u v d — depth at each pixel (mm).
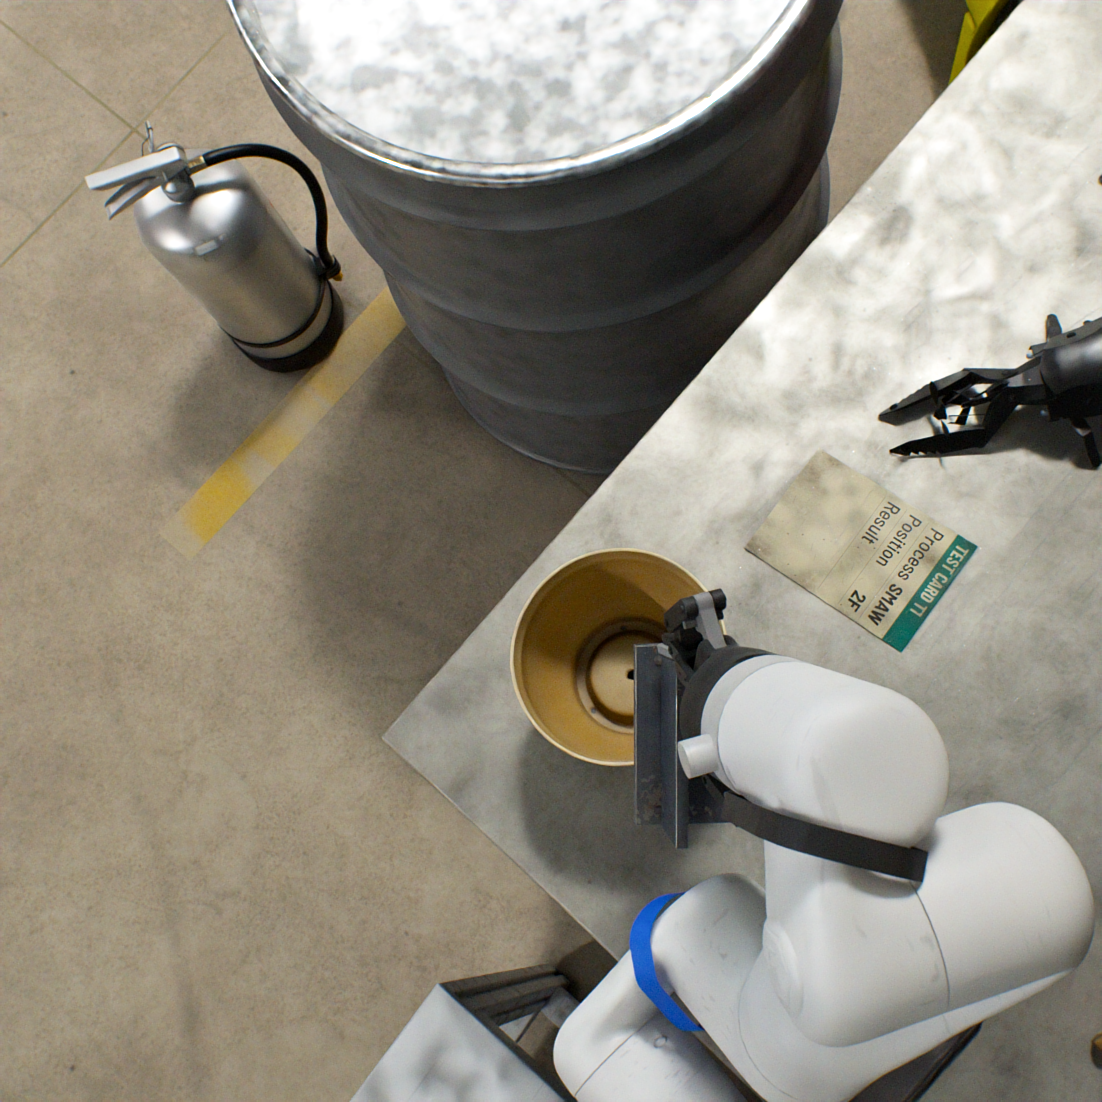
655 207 1361
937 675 1042
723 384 1132
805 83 1401
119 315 2286
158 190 1851
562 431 1933
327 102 1336
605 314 1536
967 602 1053
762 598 1078
